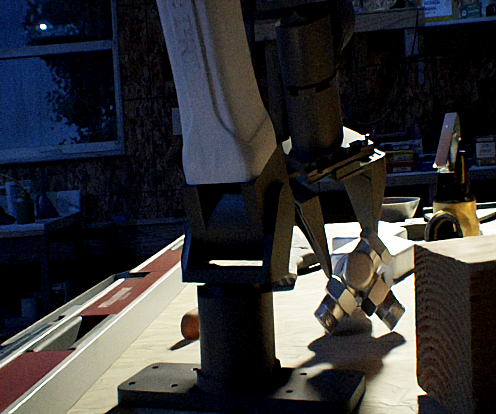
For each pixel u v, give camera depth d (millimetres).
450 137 907
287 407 526
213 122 528
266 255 541
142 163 4027
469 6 3681
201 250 580
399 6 3564
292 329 768
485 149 3476
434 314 520
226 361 545
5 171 4064
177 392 559
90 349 636
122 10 3974
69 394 583
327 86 717
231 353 544
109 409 575
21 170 4059
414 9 3513
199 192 558
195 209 563
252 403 536
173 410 561
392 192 3935
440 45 3889
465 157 925
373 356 654
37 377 554
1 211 3493
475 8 3663
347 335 728
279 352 690
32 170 4057
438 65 3918
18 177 4063
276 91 3788
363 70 3722
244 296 543
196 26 503
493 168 3331
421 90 3931
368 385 580
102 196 4049
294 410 524
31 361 598
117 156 4030
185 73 521
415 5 3506
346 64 3939
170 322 843
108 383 640
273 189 561
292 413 525
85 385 620
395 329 736
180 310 901
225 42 513
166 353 718
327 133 725
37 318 3463
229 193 559
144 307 818
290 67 709
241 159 532
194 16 500
